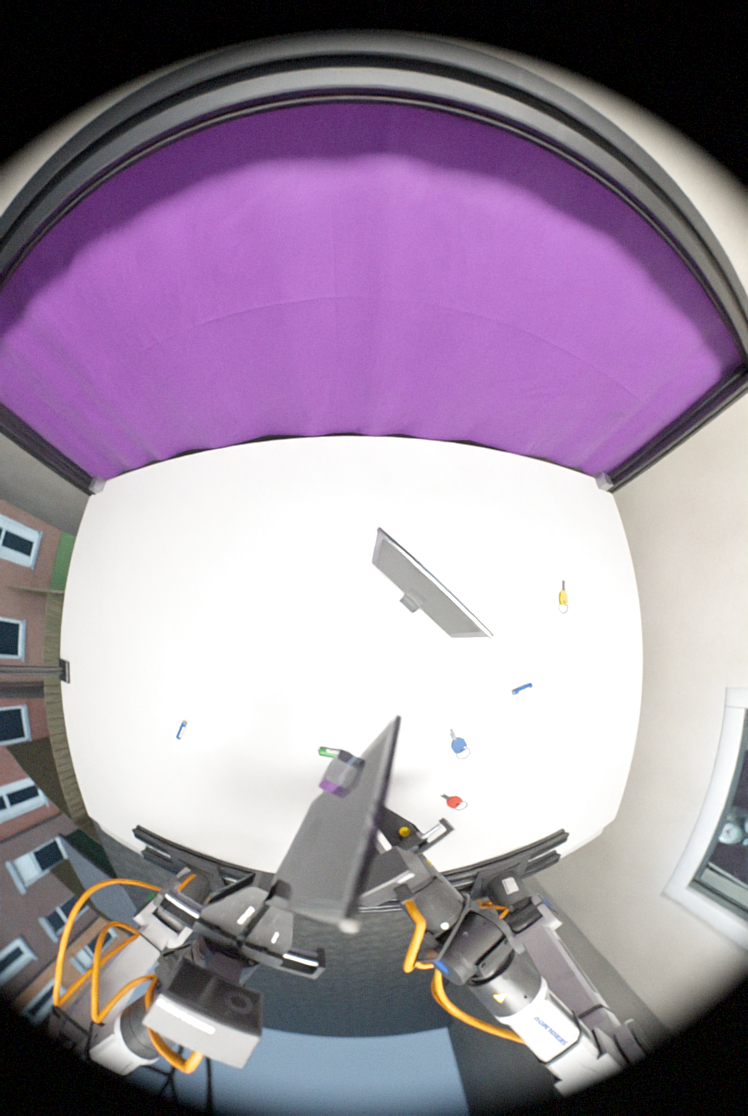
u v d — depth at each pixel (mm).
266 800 304
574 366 213
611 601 395
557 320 150
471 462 453
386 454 449
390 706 350
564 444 409
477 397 346
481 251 93
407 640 373
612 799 273
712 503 176
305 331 234
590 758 314
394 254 119
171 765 304
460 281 144
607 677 356
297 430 444
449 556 405
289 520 412
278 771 319
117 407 254
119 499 425
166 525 409
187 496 423
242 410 374
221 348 235
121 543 399
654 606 399
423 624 379
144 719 321
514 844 272
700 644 222
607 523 441
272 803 303
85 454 322
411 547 406
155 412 316
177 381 263
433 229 80
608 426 301
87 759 271
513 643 374
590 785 295
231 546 400
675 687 277
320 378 326
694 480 217
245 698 346
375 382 332
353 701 351
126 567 387
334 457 444
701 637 222
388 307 198
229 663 357
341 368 311
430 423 418
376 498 425
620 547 428
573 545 420
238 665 357
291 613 378
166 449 422
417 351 274
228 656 359
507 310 168
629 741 313
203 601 378
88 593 370
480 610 385
